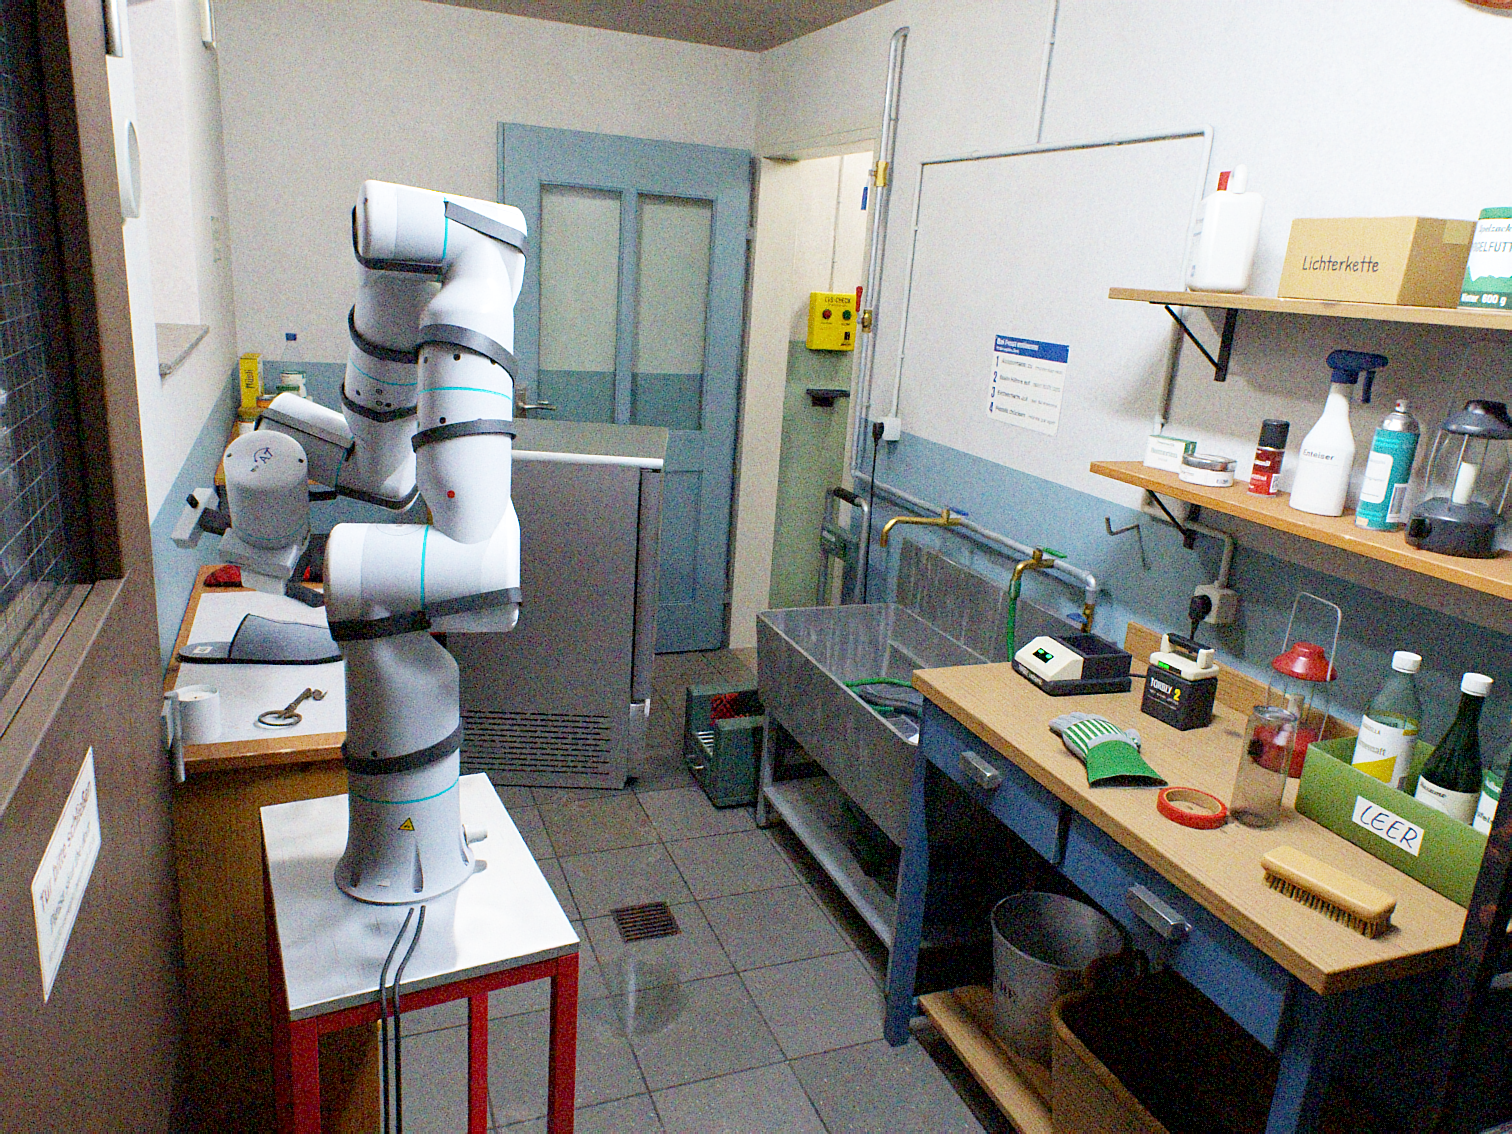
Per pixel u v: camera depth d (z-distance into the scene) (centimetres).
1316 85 185.3
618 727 327.9
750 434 438.4
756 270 420.2
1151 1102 203.9
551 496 307.3
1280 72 191.9
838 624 312.9
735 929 269.0
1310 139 186.7
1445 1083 131.5
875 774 240.7
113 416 95.6
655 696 407.0
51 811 72.1
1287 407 192.8
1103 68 233.8
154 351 176.0
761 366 432.0
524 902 125.3
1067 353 247.8
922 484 309.6
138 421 113.6
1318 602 188.4
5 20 84.5
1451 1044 130.6
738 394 441.7
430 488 118.4
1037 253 256.9
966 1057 213.9
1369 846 154.1
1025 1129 197.0
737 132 412.7
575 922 267.3
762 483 446.5
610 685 324.1
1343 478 171.2
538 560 312.3
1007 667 217.6
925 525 308.9
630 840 306.2
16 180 84.2
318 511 395.1
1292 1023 134.6
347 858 125.8
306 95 357.8
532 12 366.8
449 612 115.8
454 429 117.6
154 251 243.3
